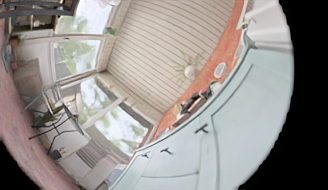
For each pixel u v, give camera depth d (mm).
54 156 488
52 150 600
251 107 92
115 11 2030
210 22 1441
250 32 131
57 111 1157
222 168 54
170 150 288
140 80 2620
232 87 202
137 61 2525
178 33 1861
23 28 444
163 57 2163
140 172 277
